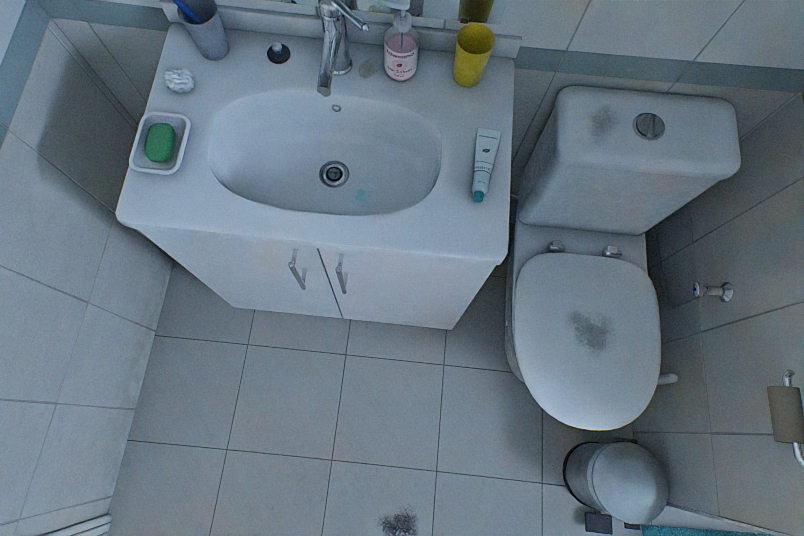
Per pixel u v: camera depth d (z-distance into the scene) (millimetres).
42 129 1101
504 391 1671
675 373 1432
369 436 1617
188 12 940
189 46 1033
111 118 1339
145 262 1585
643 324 1287
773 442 1061
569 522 1557
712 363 1276
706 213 1366
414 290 1208
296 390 1656
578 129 1070
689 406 1353
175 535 1521
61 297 1215
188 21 974
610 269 1329
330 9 869
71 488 1341
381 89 1014
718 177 1064
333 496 1562
